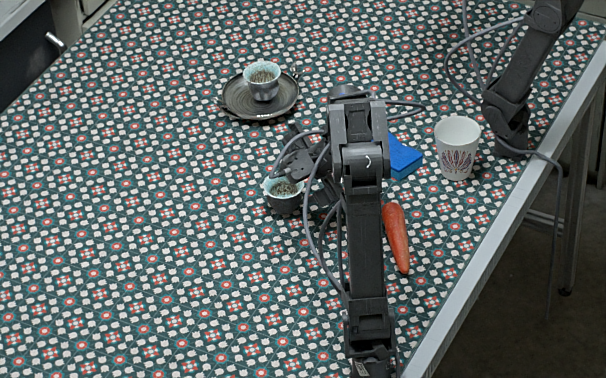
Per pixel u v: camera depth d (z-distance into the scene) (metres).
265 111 2.861
